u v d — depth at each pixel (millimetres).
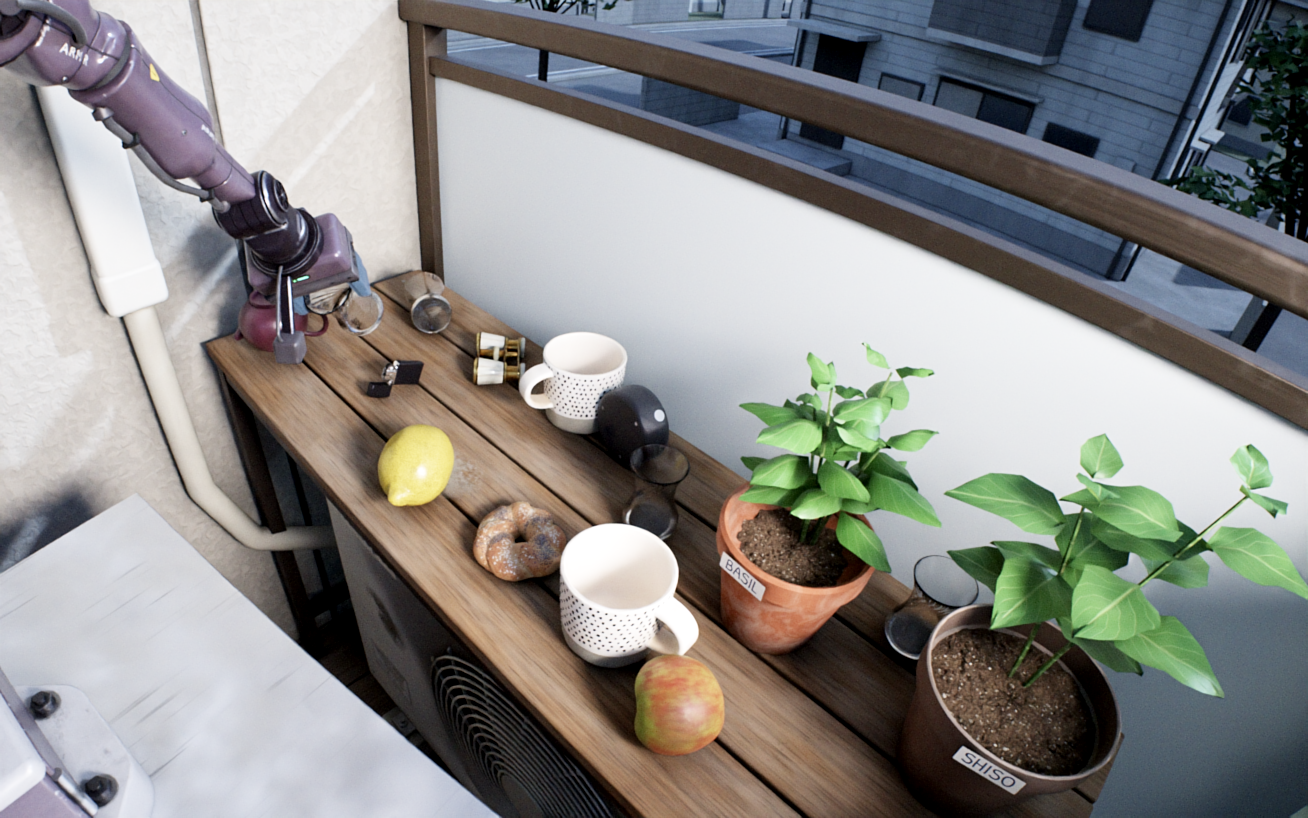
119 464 981
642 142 751
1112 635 355
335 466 774
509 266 1027
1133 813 614
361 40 909
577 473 786
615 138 776
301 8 832
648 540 603
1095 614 365
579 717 562
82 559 661
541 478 777
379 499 739
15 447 858
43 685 505
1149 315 453
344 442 806
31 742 366
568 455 808
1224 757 525
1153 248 419
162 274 840
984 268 532
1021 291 526
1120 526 359
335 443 804
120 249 786
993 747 439
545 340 1038
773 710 573
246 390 874
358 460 784
